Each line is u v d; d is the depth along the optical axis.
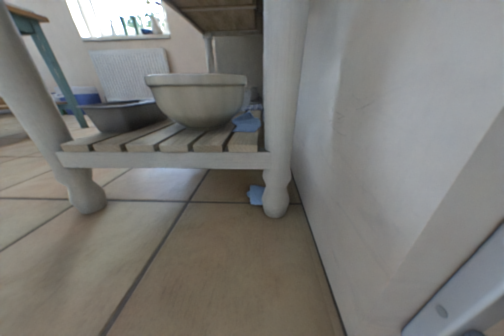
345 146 0.238
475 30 0.093
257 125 0.489
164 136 0.404
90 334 0.231
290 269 0.308
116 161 0.377
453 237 0.125
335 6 0.275
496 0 0.085
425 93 0.121
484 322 0.133
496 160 0.095
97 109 0.408
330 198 0.288
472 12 0.095
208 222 0.418
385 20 0.162
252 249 0.347
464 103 0.098
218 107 0.387
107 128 0.437
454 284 0.141
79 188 0.425
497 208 0.111
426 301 0.167
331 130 0.286
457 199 0.109
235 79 0.380
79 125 1.571
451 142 0.105
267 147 0.351
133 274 0.304
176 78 0.331
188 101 0.360
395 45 0.149
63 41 2.144
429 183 0.118
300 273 0.301
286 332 0.230
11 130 1.421
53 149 0.371
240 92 0.421
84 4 2.075
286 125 0.315
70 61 2.248
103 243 0.367
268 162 0.359
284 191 0.401
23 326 0.240
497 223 0.117
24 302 0.267
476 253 0.127
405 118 0.138
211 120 0.414
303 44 0.266
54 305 0.263
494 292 0.117
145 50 2.072
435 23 0.115
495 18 0.085
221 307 0.257
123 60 2.135
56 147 0.372
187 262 0.324
